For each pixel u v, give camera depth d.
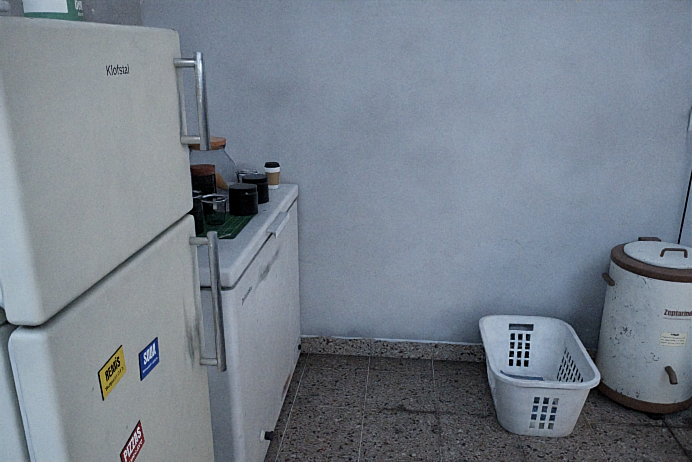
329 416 2.349
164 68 1.104
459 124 2.436
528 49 2.319
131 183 0.982
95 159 0.864
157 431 1.122
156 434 1.118
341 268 2.692
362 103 2.451
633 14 2.242
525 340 2.617
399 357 2.787
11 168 0.684
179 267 1.210
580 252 2.552
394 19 2.335
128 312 0.985
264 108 2.499
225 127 2.543
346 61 2.405
